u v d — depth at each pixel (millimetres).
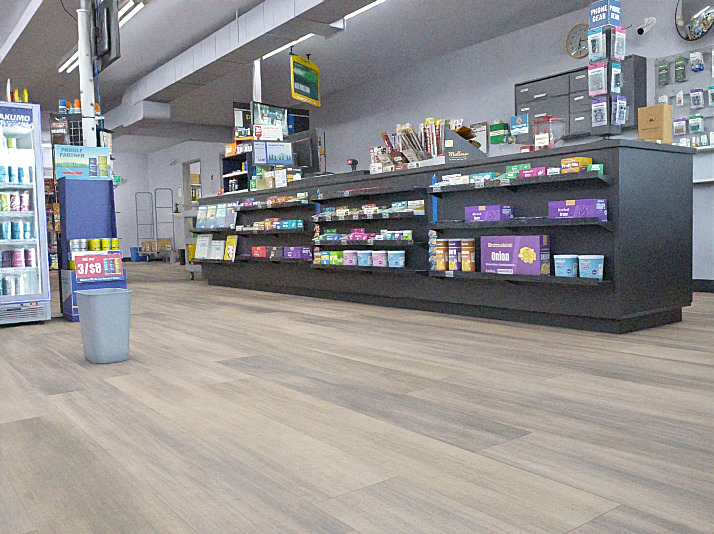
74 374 2562
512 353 2737
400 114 7569
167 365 2689
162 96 7225
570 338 3059
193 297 5611
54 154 4624
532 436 1650
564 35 5742
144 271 10066
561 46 5773
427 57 7036
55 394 2240
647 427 1696
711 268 4843
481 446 1586
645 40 5150
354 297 4860
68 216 4359
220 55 5693
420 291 4189
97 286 4247
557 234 3317
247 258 5841
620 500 1254
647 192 3190
